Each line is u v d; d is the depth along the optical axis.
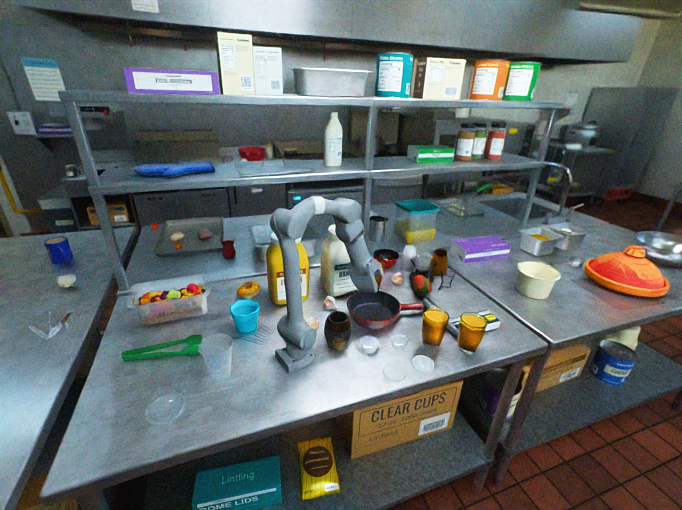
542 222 2.251
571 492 1.609
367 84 4.238
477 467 1.436
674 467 1.746
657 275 1.464
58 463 0.765
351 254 1.099
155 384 0.964
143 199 3.072
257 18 2.525
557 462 1.733
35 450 0.803
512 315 1.341
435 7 2.940
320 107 4.154
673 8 5.222
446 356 1.106
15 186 3.433
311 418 0.900
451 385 1.444
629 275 1.467
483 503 1.548
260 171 1.429
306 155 3.995
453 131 3.861
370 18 2.795
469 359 1.097
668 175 5.559
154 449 0.796
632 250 1.500
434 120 3.759
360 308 1.320
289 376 1.008
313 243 1.673
